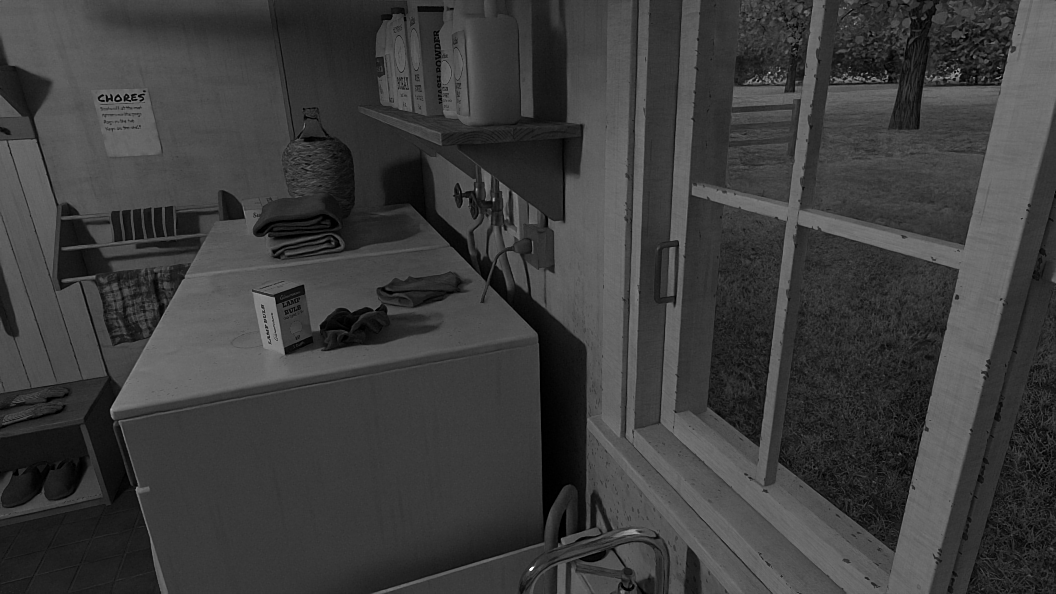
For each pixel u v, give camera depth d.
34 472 2.720
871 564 0.669
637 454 1.017
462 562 1.224
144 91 2.594
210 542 1.019
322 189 1.977
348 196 2.055
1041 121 0.444
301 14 2.204
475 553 1.228
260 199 2.090
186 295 1.378
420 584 1.121
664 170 0.896
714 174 0.929
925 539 0.586
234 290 1.402
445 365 1.071
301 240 1.637
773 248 6.225
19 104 2.406
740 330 4.311
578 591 1.128
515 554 1.181
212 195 2.822
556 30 1.094
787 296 0.720
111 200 2.686
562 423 1.367
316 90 2.299
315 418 1.016
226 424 0.966
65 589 2.252
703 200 0.937
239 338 1.135
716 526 0.837
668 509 0.889
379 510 1.116
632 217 0.933
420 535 1.166
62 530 2.555
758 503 0.822
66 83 2.502
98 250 2.728
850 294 4.871
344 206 2.048
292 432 1.009
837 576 0.703
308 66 2.264
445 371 1.075
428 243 1.757
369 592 1.166
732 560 0.791
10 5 2.365
